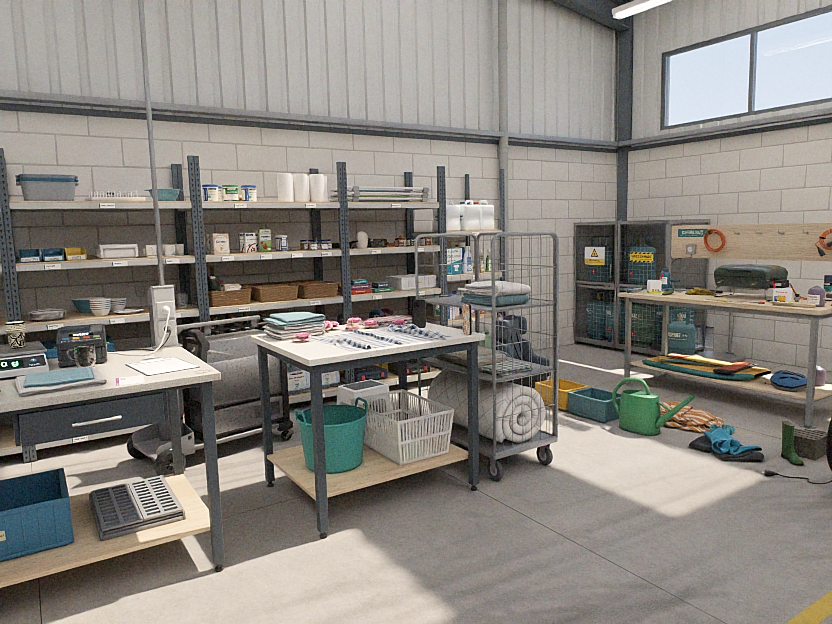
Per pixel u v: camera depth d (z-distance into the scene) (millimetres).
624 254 7468
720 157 6705
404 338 3277
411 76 6154
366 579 2606
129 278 4867
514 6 6786
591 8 7221
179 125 4962
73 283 4654
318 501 2933
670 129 7251
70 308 4659
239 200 4844
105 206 4173
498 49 6586
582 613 2337
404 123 5966
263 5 5285
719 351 6921
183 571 2700
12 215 4402
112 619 2368
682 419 4405
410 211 6175
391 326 3554
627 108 7644
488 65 6694
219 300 4699
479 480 3607
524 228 7110
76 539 2600
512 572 2631
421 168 6265
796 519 3026
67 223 4596
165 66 4927
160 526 2702
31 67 4419
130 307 4806
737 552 2739
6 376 2527
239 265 5338
